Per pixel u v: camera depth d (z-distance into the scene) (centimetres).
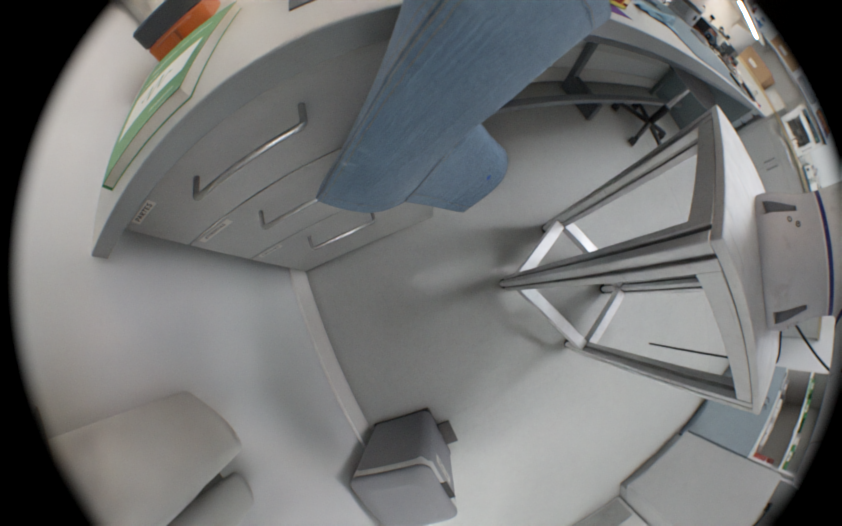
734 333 11.5
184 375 22.5
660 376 33.6
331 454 50.4
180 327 25.2
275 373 47.1
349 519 38.2
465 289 83.5
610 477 75.1
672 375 30.6
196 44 7.7
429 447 55.3
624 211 86.8
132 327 15.1
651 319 82.5
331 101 19.8
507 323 82.6
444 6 6.8
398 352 81.6
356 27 10.1
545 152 88.6
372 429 78.9
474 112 15.7
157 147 8.6
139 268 18.5
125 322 13.9
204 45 7.9
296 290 72.3
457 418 79.5
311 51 10.6
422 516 42.4
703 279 13.6
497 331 82.3
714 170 11.9
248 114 15.5
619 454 76.5
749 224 9.5
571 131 90.0
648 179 33.0
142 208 14.1
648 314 82.8
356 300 83.1
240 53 9.0
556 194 86.9
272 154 22.8
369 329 82.2
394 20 10.5
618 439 77.4
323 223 47.9
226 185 22.4
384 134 16.1
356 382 80.5
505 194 86.6
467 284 83.7
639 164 33.1
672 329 82.0
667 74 70.2
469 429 79.1
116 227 9.8
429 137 17.7
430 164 23.4
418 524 42.4
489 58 10.4
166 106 7.6
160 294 22.4
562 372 80.9
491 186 40.3
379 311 82.8
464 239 85.0
